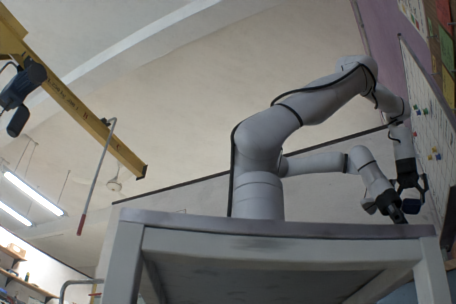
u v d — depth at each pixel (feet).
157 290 1.279
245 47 10.187
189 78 11.263
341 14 8.960
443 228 3.735
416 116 4.880
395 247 0.945
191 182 8.887
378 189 2.962
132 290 0.823
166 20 9.059
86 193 17.471
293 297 1.476
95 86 10.403
